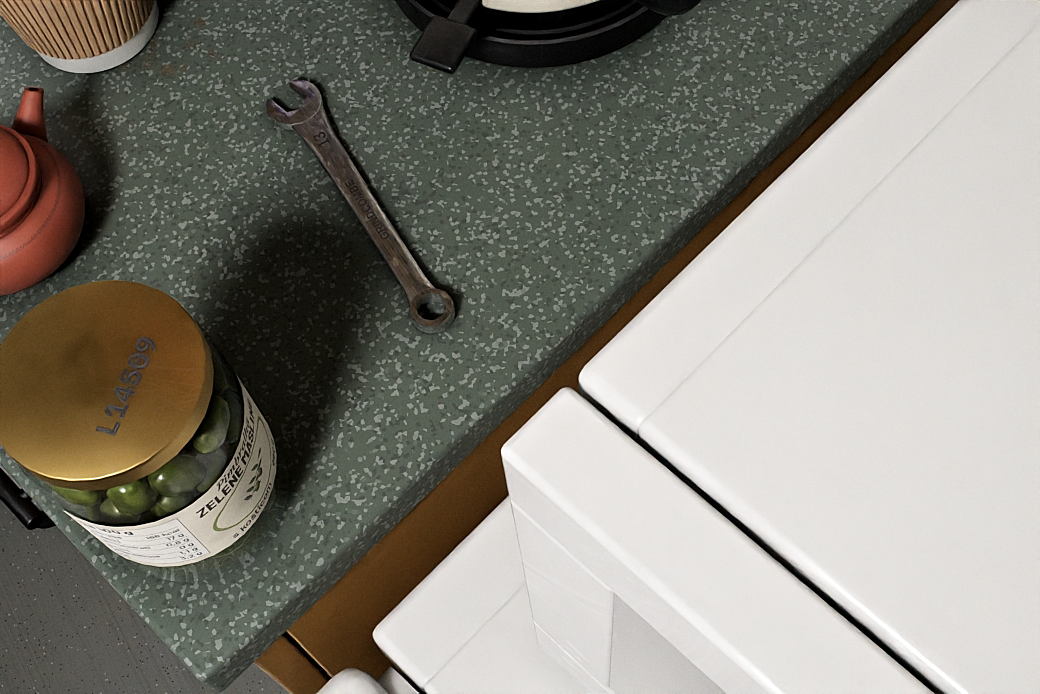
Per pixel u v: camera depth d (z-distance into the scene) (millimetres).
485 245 637
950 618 329
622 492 350
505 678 595
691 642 351
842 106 731
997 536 337
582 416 360
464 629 606
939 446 349
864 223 380
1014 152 388
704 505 347
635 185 648
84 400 462
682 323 369
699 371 362
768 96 668
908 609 330
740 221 383
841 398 356
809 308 369
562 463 354
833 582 335
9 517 1546
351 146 667
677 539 343
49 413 460
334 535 577
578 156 657
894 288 370
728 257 377
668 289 374
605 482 351
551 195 648
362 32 699
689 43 685
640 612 372
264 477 539
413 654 602
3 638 1482
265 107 681
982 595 331
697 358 364
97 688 1452
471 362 610
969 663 323
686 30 689
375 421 600
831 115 726
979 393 355
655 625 369
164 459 458
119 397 461
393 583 677
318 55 694
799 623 332
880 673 325
